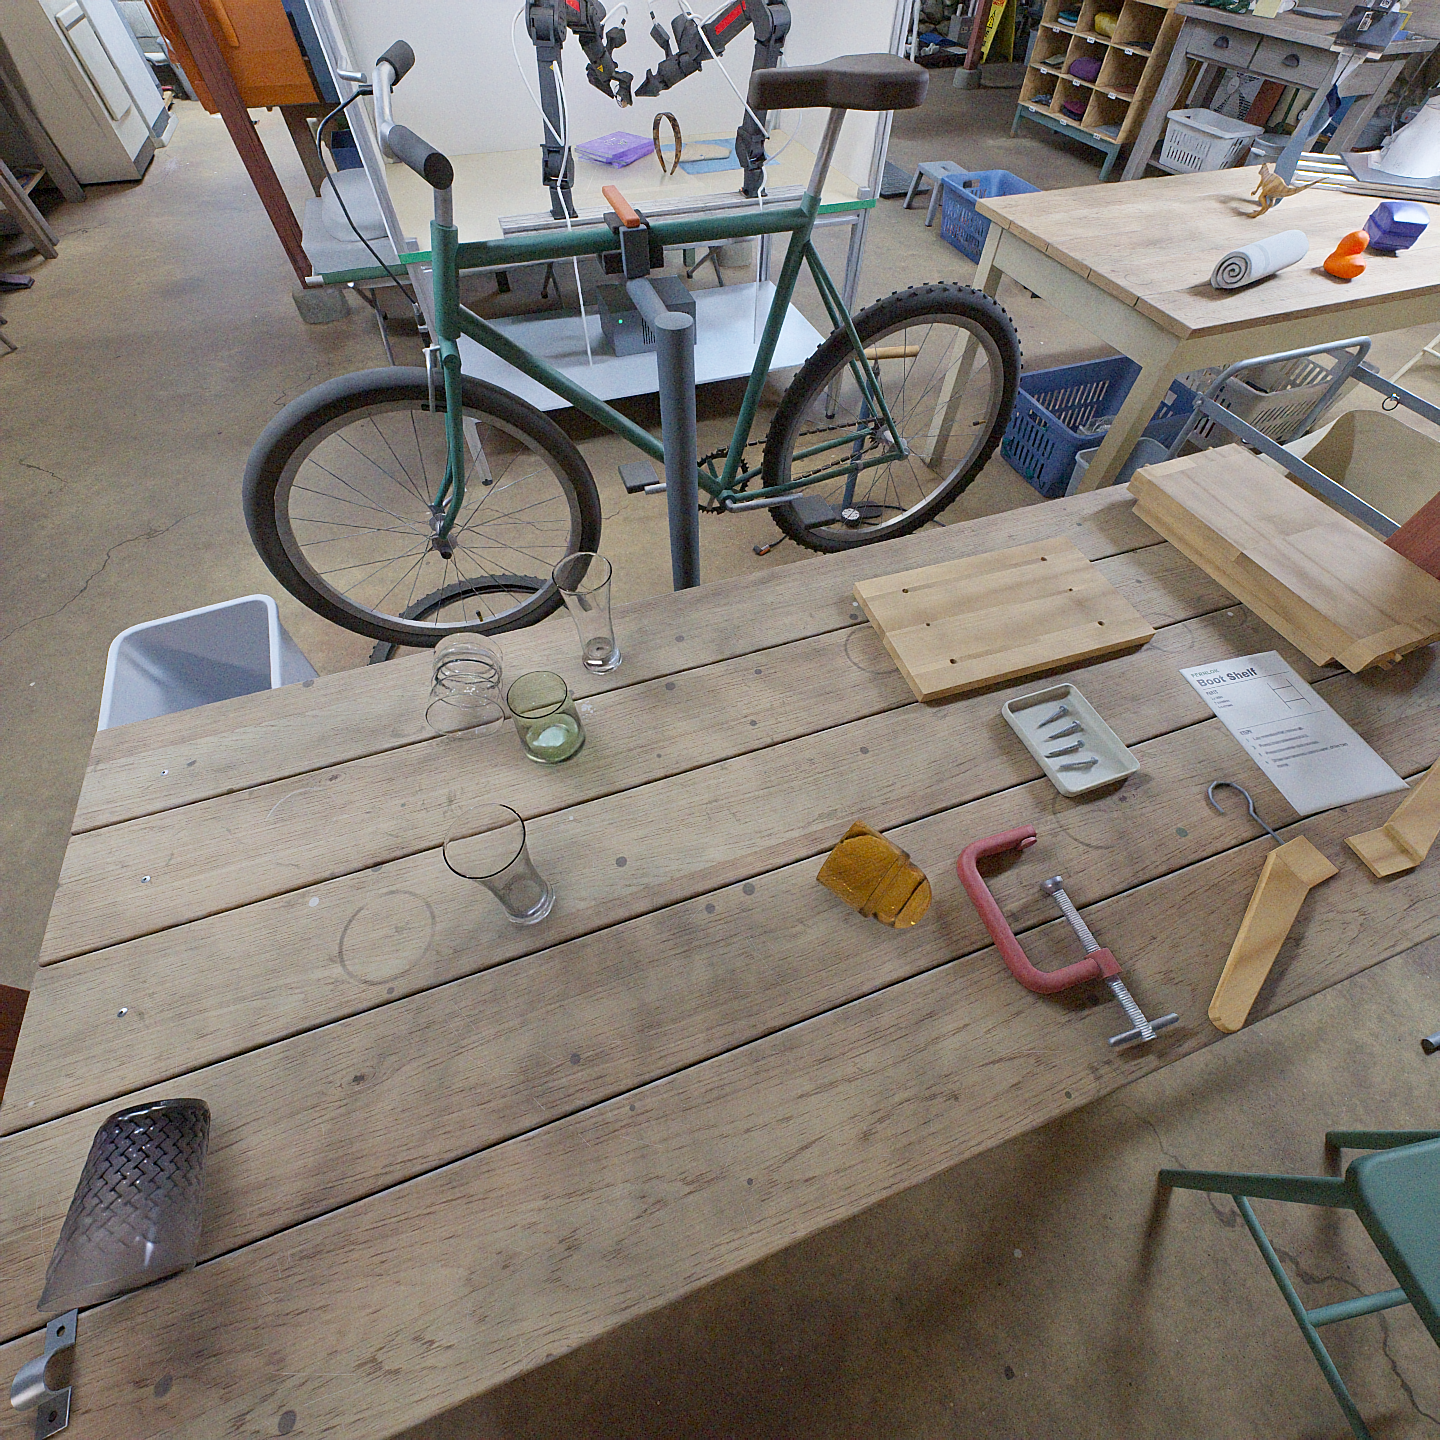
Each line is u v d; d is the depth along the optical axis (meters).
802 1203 0.491
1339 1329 1.049
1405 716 0.768
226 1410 0.424
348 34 1.918
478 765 0.714
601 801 0.689
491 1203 0.489
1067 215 1.742
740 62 2.294
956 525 0.967
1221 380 1.328
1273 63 3.355
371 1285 0.461
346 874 0.643
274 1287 0.460
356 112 1.493
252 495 1.104
